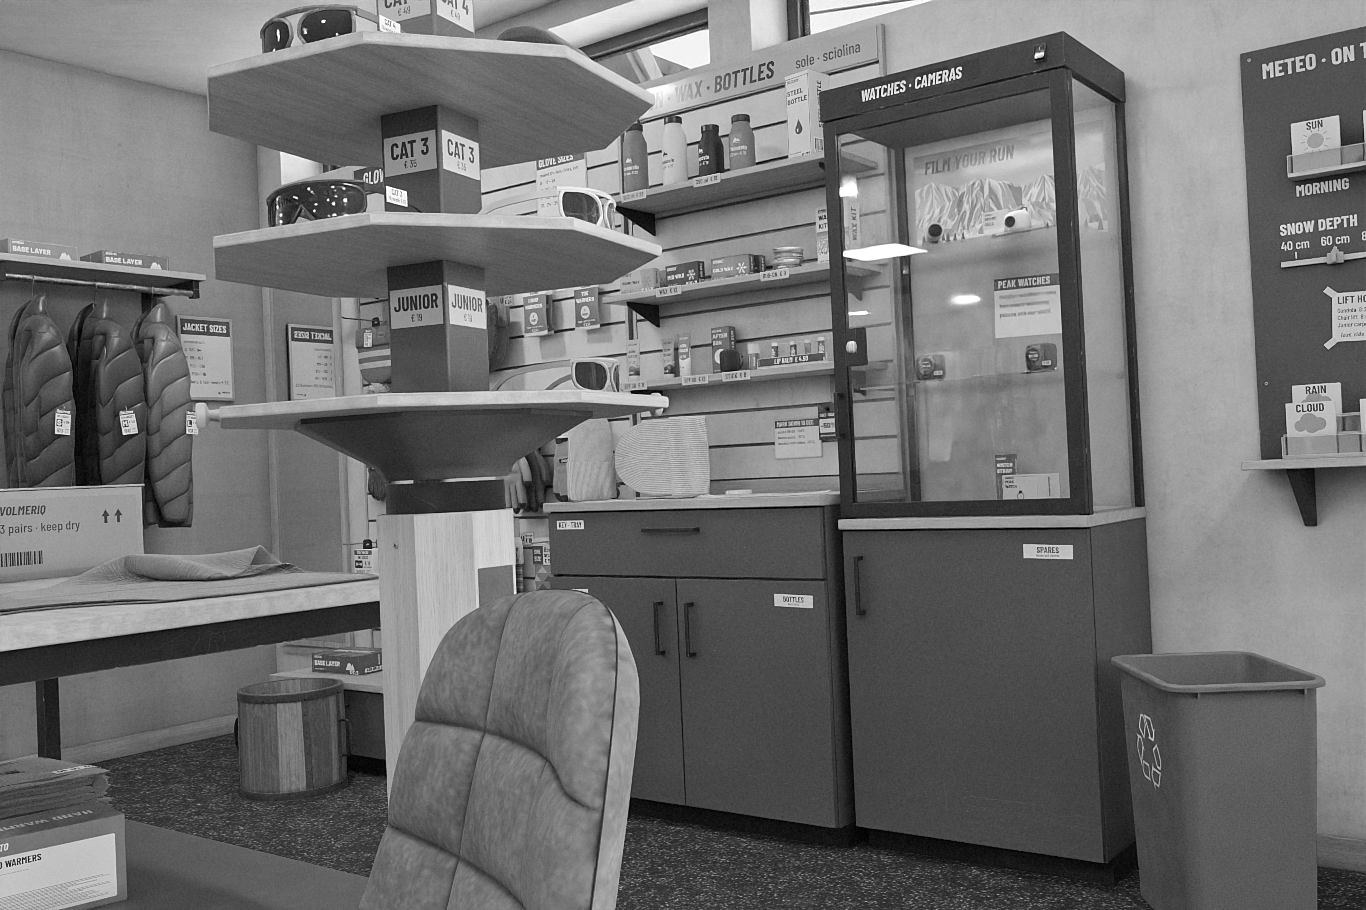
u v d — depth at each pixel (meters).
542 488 4.104
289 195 1.324
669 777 3.341
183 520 4.250
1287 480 2.842
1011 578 2.807
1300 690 2.317
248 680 5.003
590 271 1.599
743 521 3.188
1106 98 2.981
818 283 3.545
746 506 3.170
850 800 3.099
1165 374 2.999
